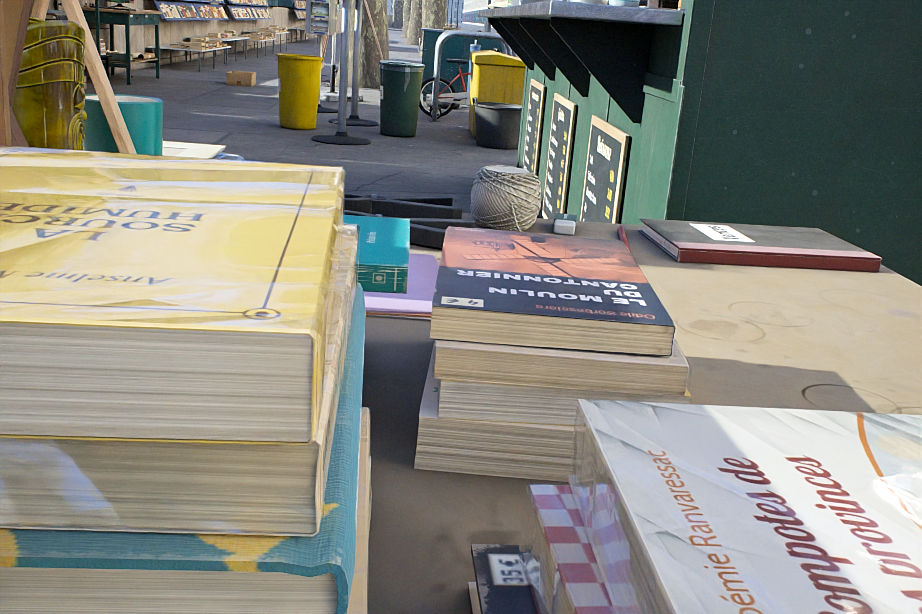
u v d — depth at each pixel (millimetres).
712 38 2053
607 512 270
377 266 445
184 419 168
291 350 166
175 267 199
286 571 176
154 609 179
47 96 811
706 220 2171
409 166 6074
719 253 879
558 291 460
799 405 550
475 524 391
